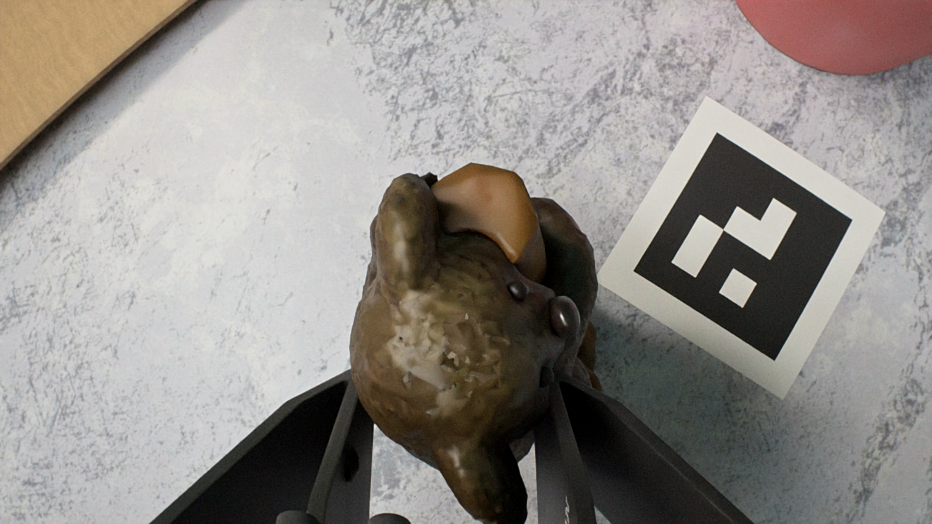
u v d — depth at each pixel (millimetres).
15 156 231
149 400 218
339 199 220
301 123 223
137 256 223
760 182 211
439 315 89
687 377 207
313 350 216
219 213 222
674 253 211
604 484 115
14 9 217
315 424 111
